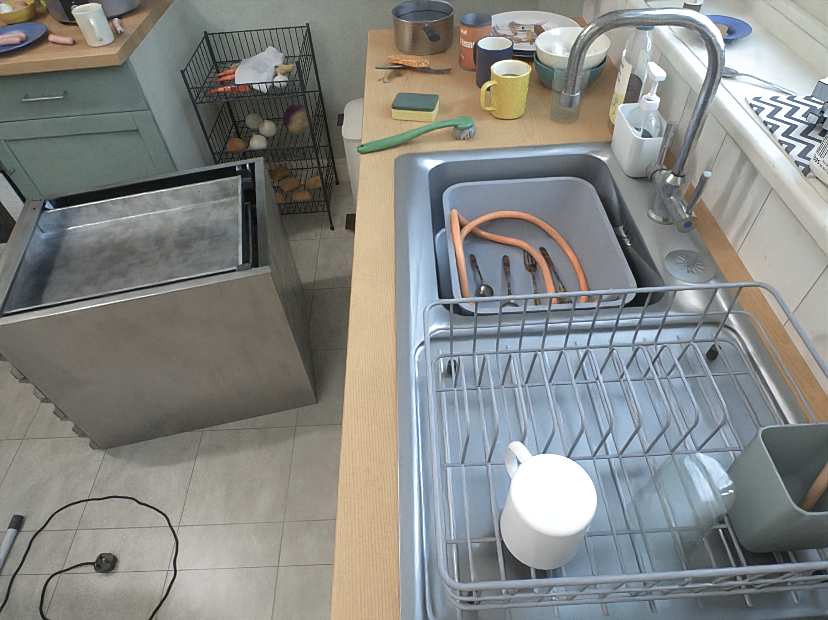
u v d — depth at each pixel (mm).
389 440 646
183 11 1973
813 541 491
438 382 707
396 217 926
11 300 1372
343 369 1835
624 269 855
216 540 1469
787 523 453
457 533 576
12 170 1809
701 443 628
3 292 1297
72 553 1463
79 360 1365
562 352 614
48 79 1590
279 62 2028
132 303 1266
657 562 544
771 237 741
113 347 1358
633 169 948
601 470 614
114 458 1653
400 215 929
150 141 1760
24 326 1243
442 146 1074
